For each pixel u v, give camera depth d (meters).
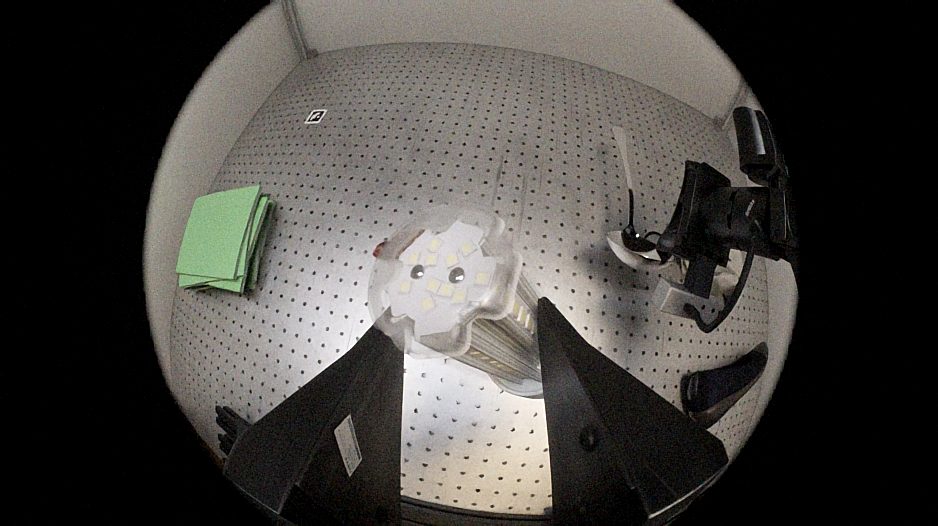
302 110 0.558
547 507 0.296
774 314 0.347
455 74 0.580
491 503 0.303
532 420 0.347
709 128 0.562
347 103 0.554
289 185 0.479
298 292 0.407
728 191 0.175
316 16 0.518
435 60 0.605
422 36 0.626
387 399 0.075
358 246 0.433
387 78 0.582
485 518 0.274
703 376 0.309
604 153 0.500
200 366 0.349
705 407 0.283
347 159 0.494
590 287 0.410
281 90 0.607
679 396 0.345
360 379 0.061
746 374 0.271
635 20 0.418
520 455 0.330
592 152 0.498
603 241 0.435
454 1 0.506
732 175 0.504
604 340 0.383
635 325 0.389
